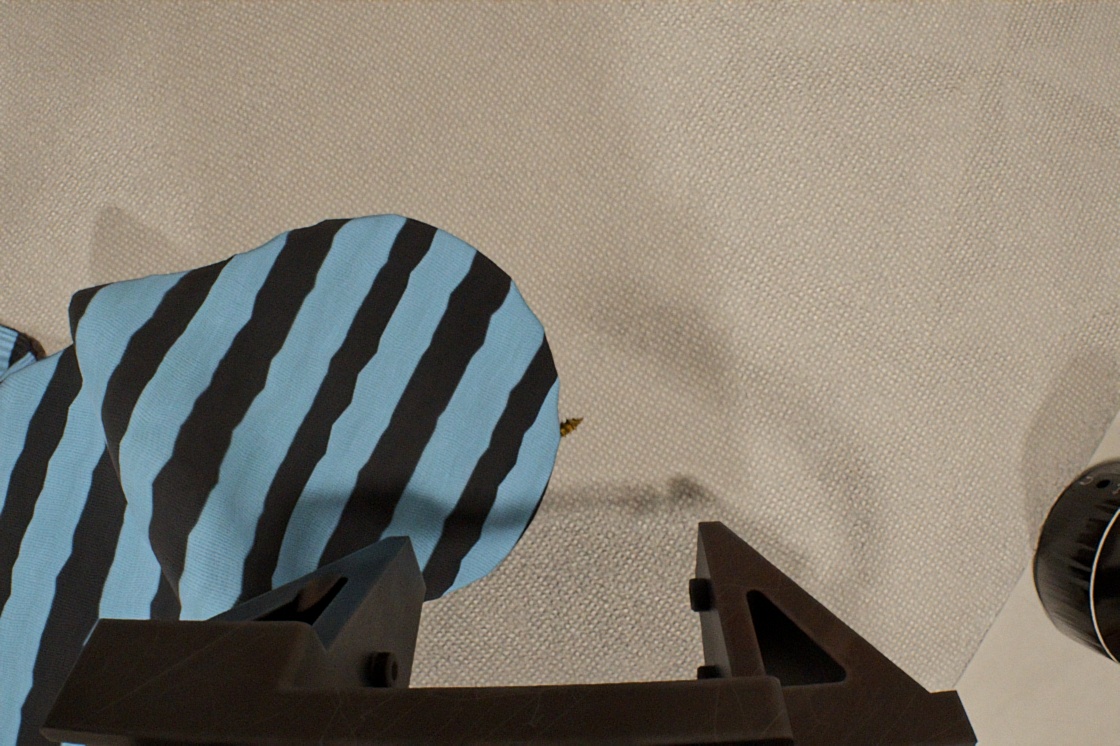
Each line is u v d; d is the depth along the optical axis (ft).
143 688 0.248
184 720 0.236
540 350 0.524
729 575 0.369
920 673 0.521
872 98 0.528
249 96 0.543
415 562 0.429
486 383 0.523
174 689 0.247
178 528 0.444
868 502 0.524
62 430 0.525
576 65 0.535
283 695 0.243
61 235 0.547
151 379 0.469
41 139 0.549
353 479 0.530
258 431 0.517
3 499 0.501
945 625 0.520
